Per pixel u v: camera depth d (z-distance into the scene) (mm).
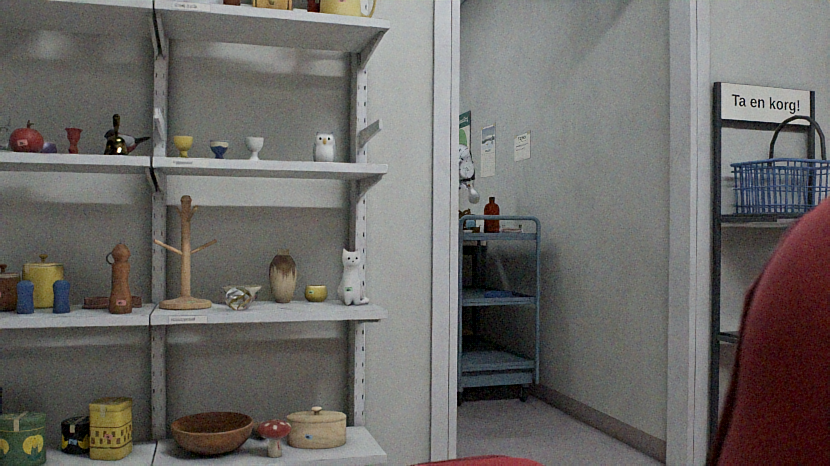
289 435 1917
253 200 2132
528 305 3965
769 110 2649
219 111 2102
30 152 1674
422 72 2285
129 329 2030
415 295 2279
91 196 2000
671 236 2674
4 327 1597
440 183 2291
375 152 2241
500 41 4374
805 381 294
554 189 3677
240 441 1828
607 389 3167
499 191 4375
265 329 2143
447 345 2298
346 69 2213
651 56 2866
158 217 1960
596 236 3273
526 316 3989
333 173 1869
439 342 2290
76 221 1989
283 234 2158
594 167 3295
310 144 2181
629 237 3014
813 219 328
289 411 2163
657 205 2825
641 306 2924
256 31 1892
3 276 1715
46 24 1816
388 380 2254
